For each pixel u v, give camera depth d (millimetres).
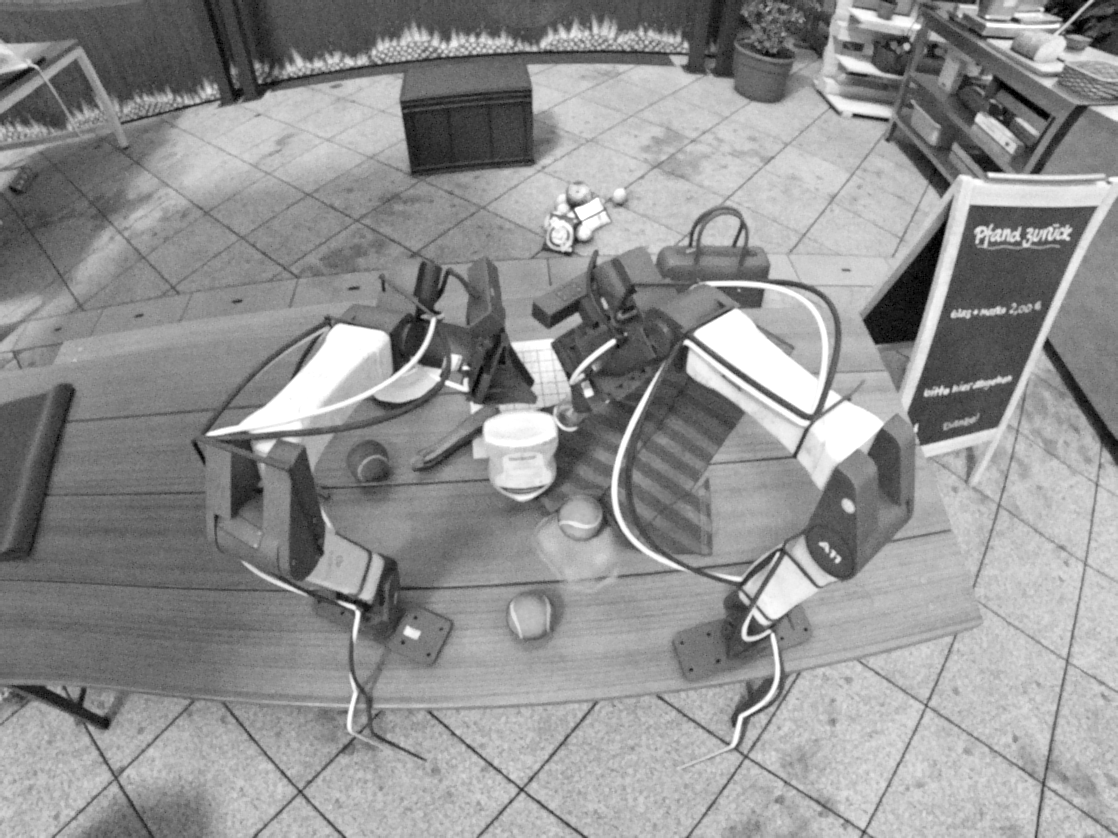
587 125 3131
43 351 2234
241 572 873
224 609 836
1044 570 1602
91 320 2335
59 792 1253
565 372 762
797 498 944
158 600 837
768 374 513
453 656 807
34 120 3434
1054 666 1419
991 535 1695
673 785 1335
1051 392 2051
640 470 977
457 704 767
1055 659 1431
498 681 787
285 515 468
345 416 578
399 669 795
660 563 886
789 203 2723
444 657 806
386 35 3546
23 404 1063
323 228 2617
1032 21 2226
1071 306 1970
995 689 1397
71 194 3058
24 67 2415
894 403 1055
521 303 1623
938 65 2996
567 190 2541
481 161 2826
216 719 1406
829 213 2692
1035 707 1356
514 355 797
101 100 3035
